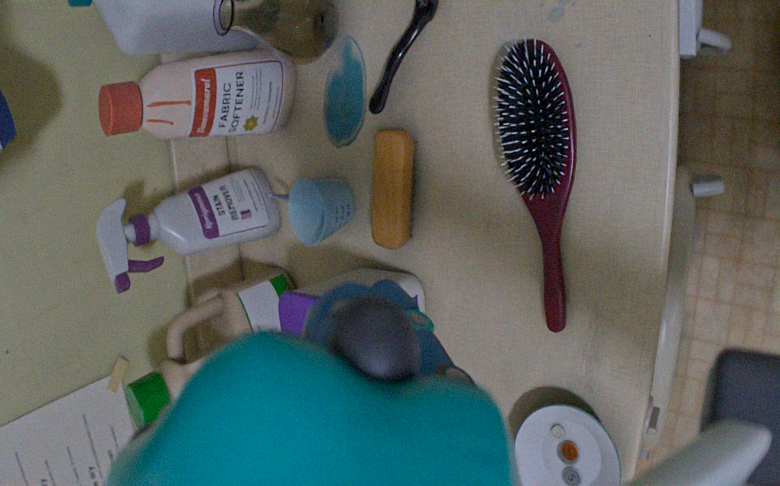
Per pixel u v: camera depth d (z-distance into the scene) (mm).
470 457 63
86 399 561
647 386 374
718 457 55
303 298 449
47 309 505
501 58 380
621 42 312
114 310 585
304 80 540
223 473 52
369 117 493
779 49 778
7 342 465
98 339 570
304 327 115
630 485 60
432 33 416
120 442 611
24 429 490
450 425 66
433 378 73
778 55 783
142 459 59
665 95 302
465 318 484
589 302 391
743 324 1000
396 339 71
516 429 478
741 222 948
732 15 827
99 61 508
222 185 584
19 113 437
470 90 409
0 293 452
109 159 547
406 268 517
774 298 931
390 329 71
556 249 387
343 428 59
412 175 476
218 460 53
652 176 326
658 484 57
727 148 927
